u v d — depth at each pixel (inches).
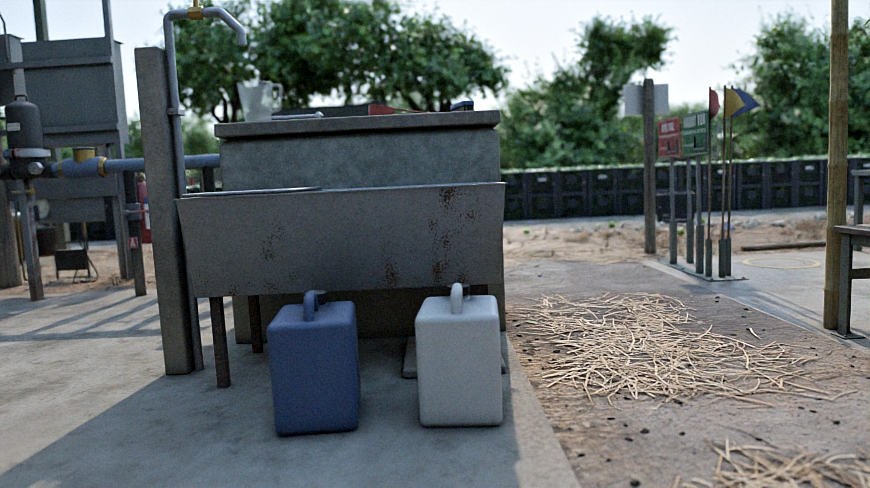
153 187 68.73
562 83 554.72
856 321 79.85
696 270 121.35
